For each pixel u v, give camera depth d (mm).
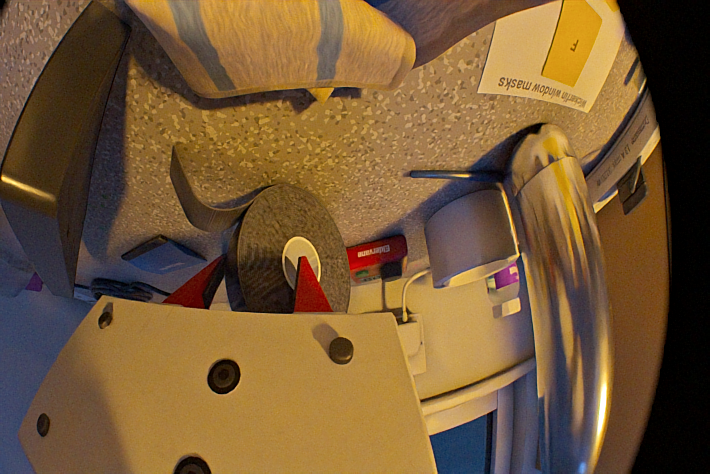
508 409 338
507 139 104
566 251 66
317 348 54
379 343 54
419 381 367
